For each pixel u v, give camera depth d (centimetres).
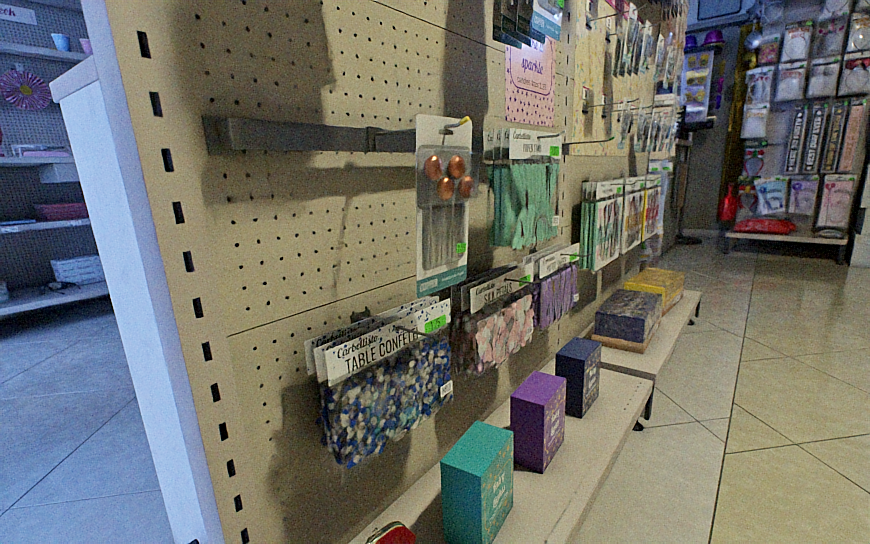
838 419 120.3
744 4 349.9
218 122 42.2
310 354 51.6
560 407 83.8
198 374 44.4
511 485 70.2
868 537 82.8
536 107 97.8
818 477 98.8
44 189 240.0
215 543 51.9
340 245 57.3
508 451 67.2
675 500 93.6
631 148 166.7
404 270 68.4
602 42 126.4
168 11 38.2
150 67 37.7
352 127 52.4
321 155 53.1
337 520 63.5
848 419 120.1
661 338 138.8
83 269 241.5
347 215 57.6
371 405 54.8
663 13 162.2
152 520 93.4
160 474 80.8
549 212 77.5
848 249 338.2
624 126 115.2
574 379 95.0
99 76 39.2
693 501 93.1
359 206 59.1
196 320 43.6
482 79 79.1
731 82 377.8
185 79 40.0
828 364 152.3
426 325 62.5
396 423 58.8
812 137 296.8
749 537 83.8
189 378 43.8
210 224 43.5
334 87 53.3
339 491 63.1
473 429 69.3
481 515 60.4
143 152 38.1
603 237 126.2
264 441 51.8
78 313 245.2
